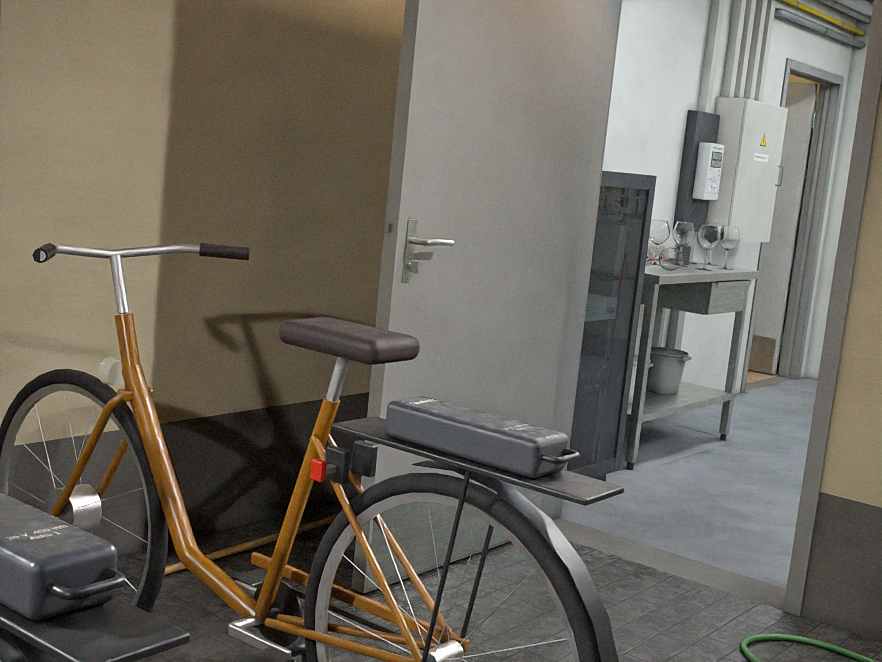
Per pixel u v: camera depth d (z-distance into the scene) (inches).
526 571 148.01
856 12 298.36
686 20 235.37
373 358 84.61
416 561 141.46
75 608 49.28
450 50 130.14
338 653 118.67
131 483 138.73
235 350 148.41
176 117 134.87
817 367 322.92
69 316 127.94
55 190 123.91
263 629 100.04
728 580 152.20
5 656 51.71
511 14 138.03
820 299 321.34
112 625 48.72
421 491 85.31
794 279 318.60
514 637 127.09
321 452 90.58
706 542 167.28
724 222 252.16
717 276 215.09
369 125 161.20
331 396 90.35
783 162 316.27
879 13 132.02
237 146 142.93
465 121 134.49
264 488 156.87
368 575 134.48
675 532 170.53
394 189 128.12
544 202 150.55
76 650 46.10
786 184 316.16
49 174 123.01
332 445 91.91
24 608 47.95
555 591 78.62
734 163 250.02
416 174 129.10
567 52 148.88
